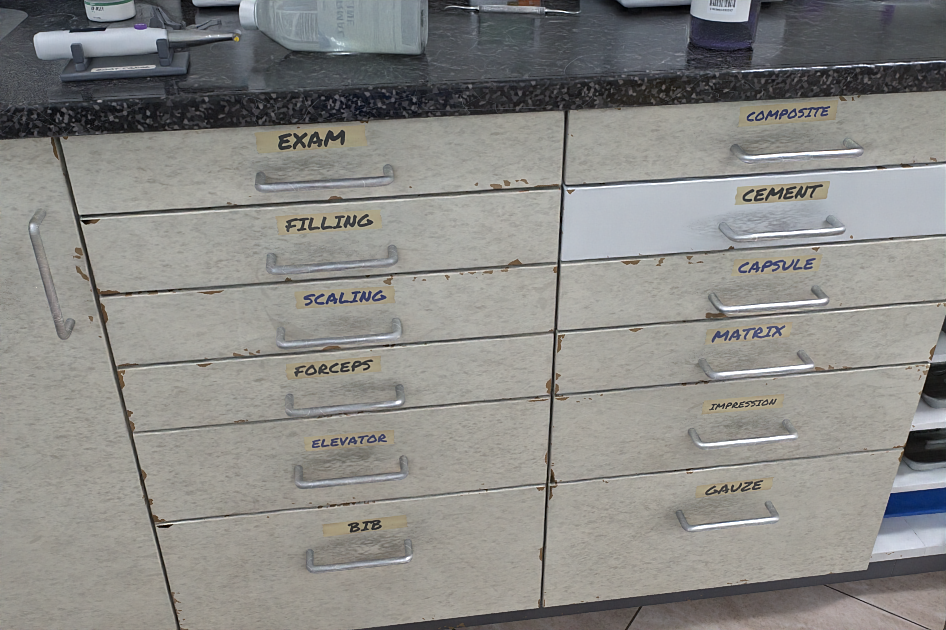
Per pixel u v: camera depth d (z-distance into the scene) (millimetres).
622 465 1188
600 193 982
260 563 1186
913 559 1472
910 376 1179
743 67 921
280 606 1231
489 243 994
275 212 941
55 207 905
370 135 913
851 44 993
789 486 1250
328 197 941
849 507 1289
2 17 1143
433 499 1172
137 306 974
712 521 1264
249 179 919
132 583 1172
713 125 960
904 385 1185
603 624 1409
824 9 1133
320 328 1019
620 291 1050
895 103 976
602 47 988
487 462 1153
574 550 1255
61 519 1104
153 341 998
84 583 1161
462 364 1071
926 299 1118
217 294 980
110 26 1080
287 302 996
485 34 1038
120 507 1107
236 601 1215
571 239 1006
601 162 964
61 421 1033
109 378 1013
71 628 1198
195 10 1148
